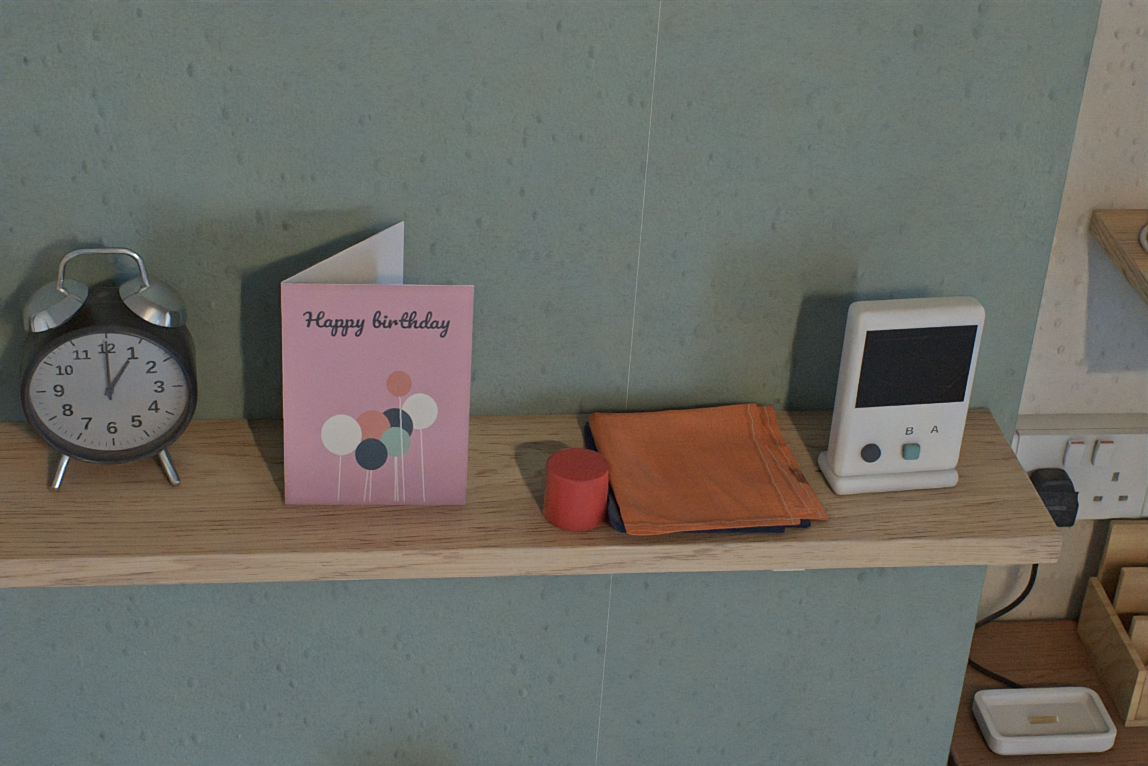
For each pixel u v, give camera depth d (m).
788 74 1.188
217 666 1.367
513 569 1.167
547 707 1.419
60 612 1.330
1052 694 1.677
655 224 1.230
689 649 1.406
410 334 1.133
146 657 1.357
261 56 1.146
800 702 1.443
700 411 1.270
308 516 1.177
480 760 1.437
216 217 1.195
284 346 1.132
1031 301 1.289
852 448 1.212
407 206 1.205
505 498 1.205
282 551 1.146
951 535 1.196
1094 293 1.647
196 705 1.383
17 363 1.230
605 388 1.287
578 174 1.207
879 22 1.178
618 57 1.171
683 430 1.261
